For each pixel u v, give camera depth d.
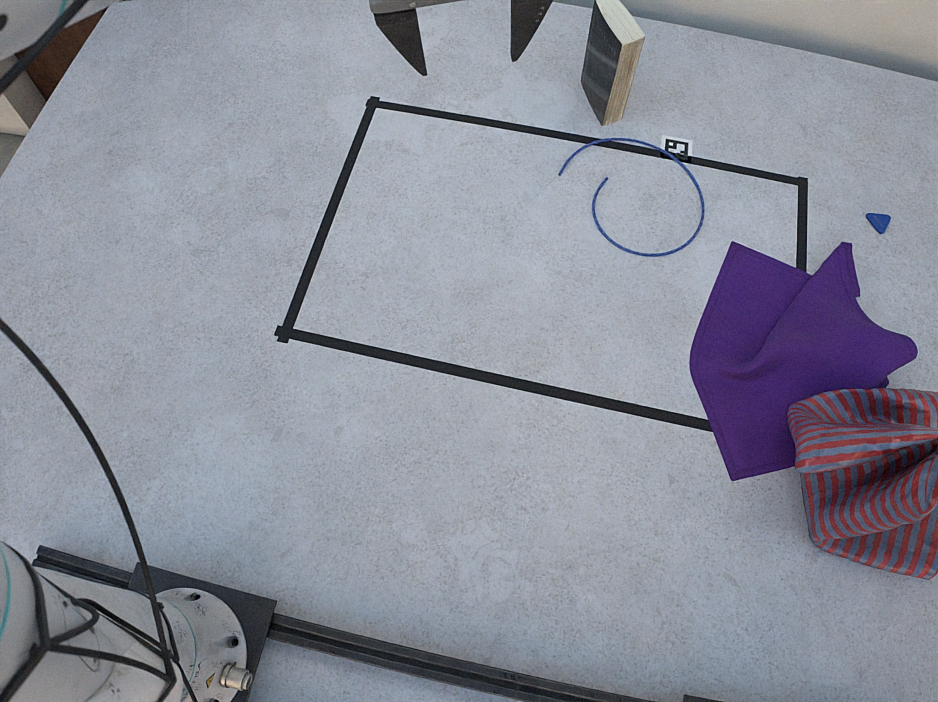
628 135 1.140
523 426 0.935
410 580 0.852
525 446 0.924
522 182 1.097
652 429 0.935
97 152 1.117
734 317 1.004
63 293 1.009
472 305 1.008
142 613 0.581
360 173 1.101
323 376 0.960
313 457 0.914
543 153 1.122
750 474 0.908
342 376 0.961
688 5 1.288
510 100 1.167
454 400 0.949
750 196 1.094
